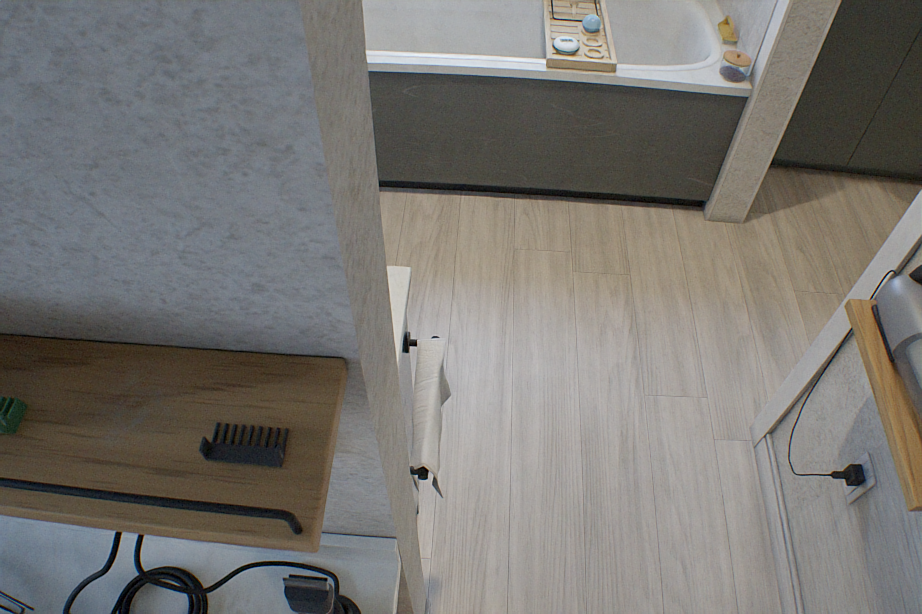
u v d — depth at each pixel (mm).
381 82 2023
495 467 1792
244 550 789
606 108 2060
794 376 1616
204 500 383
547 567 1630
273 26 256
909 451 960
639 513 1720
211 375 436
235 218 346
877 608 1184
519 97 2047
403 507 820
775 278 2229
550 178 2309
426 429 1035
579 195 2419
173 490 386
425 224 2324
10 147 309
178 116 293
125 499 353
